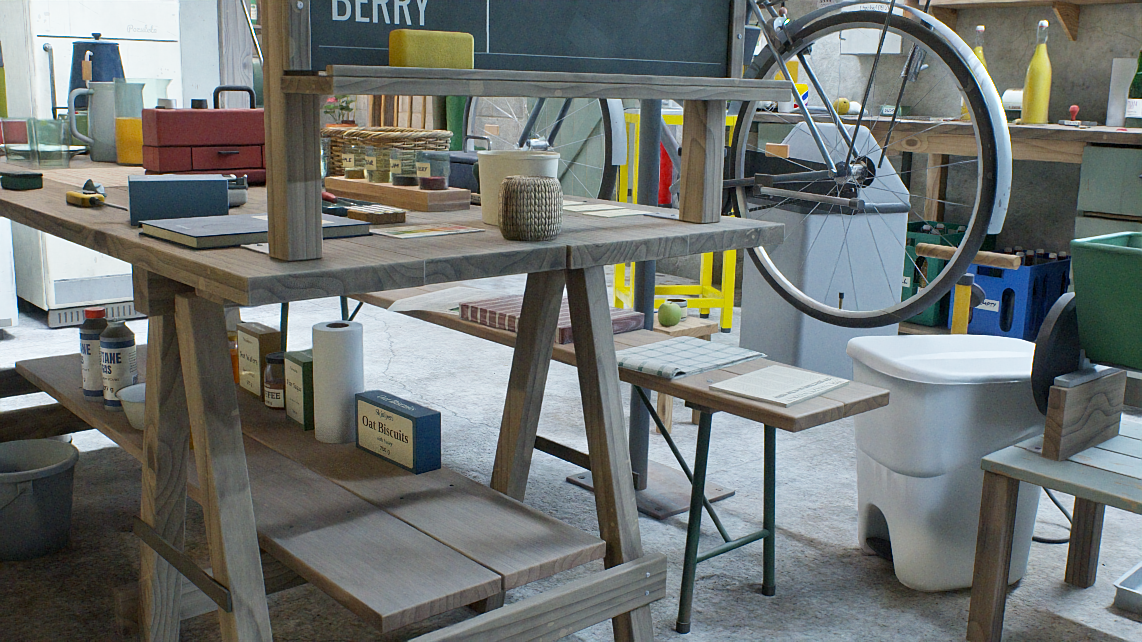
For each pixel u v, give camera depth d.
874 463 2.175
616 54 1.311
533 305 1.776
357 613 1.479
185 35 4.813
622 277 4.548
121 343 2.249
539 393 1.843
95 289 4.198
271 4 1.054
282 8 1.038
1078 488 1.752
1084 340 1.895
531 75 1.120
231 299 1.035
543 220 1.272
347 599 1.496
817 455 2.927
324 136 1.980
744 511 2.525
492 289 5.205
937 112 4.481
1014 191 4.275
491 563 1.597
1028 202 4.238
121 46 4.109
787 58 2.474
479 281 5.410
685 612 1.942
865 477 2.225
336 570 1.561
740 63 1.445
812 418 1.728
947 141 3.801
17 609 1.971
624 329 2.245
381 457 2.028
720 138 1.475
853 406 1.798
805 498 2.614
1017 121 3.669
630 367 1.949
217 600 1.300
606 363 1.691
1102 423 1.954
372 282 1.093
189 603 1.608
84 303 4.184
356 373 2.101
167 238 1.215
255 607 1.306
